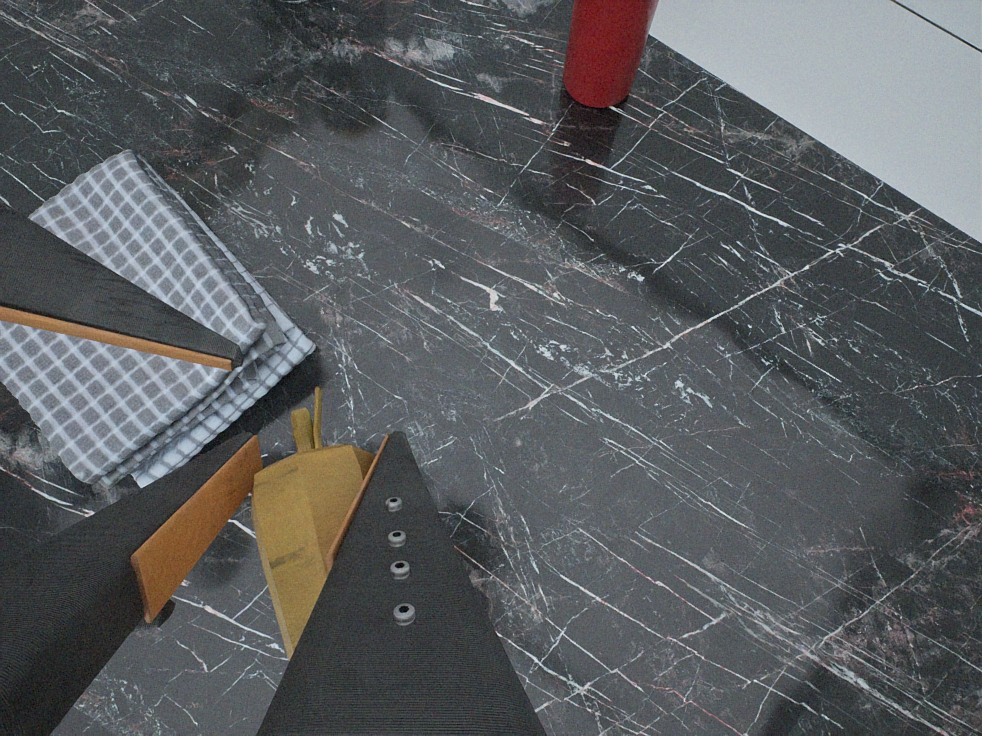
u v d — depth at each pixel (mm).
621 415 416
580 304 436
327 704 74
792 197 457
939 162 466
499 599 387
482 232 450
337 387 421
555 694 373
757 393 420
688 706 371
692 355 427
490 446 411
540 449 410
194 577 390
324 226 451
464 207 455
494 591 388
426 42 492
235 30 495
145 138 470
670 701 372
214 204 456
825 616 384
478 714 72
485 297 437
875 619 384
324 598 94
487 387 421
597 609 385
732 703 372
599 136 470
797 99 480
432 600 92
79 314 134
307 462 139
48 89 481
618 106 477
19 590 97
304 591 130
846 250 446
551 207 455
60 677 90
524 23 496
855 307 435
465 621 88
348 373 423
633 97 479
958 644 380
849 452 410
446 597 93
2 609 92
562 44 491
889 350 427
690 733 368
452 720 71
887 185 459
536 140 469
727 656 378
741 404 418
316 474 138
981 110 477
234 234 450
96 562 104
